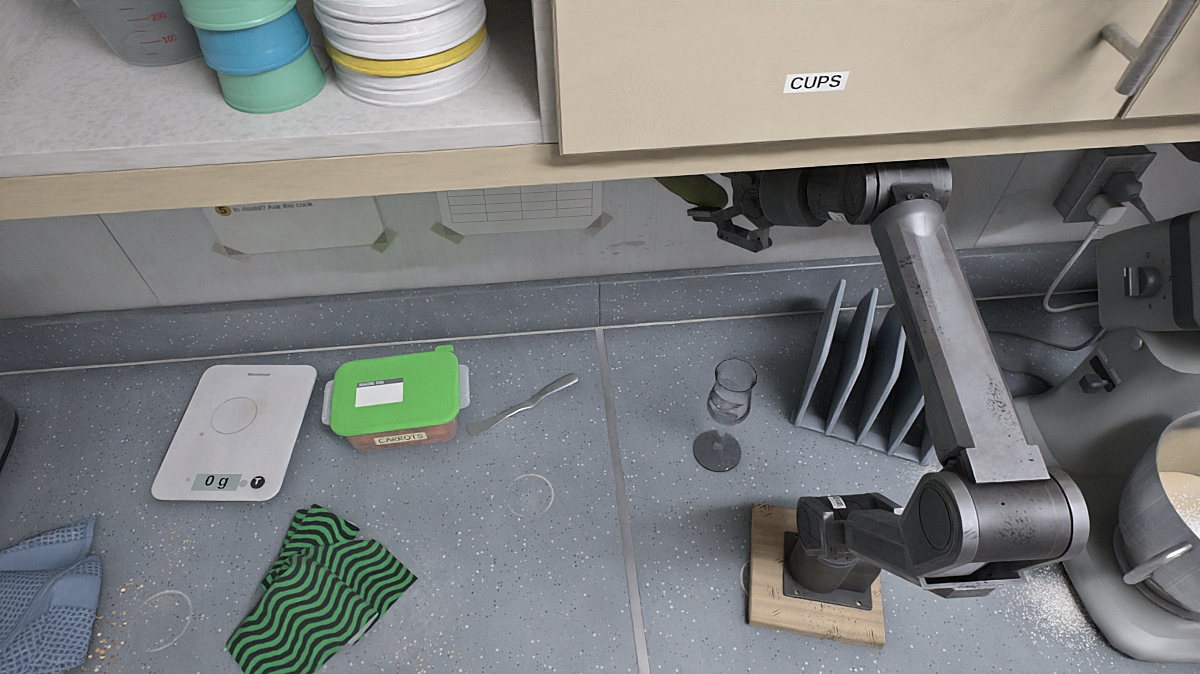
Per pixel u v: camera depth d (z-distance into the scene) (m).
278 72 0.475
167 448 0.977
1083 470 0.891
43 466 0.961
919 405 0.857
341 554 0.864
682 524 0.896
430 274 1.021
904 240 0.543
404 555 0.874
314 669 0.788
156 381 1.052
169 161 0.478
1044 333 1.090
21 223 0.889
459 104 0.494
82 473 0.954
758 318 1.117
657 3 0.405
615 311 1.082
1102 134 0.531
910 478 0.933
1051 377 1.036
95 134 0.476
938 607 0.825
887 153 0.526
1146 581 0.796
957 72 0.458
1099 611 0.792
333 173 0.496
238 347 1.068
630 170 0.517
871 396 0.942
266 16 0.447
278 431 0.972
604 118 0.460
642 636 0.808
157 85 0.516
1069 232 1.074
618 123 0.464
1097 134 0.530
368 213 0.924
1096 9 0.433
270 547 0.883
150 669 0.792
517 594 0.841
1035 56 0.454
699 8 0.410
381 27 0.450
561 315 1.078
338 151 0.484
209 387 1.021
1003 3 0.424
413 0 0.443
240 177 0.491
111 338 1.028
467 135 0.483
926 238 0.543
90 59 0.541
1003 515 0.441
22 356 1.041
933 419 0.500
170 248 0.942
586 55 0.426
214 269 0.977
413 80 0.481
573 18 0.408
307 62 0.490
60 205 0.496
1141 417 0.830
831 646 0.799
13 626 0.782
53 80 0.522
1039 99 0.479
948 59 0.450
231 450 0.953
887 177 0.562
